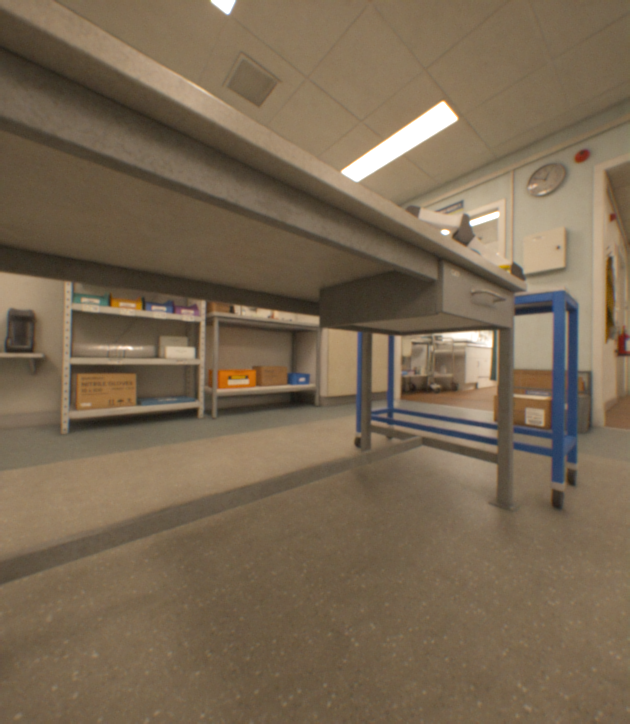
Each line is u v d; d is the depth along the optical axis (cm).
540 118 248.2
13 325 194.7
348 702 43.4
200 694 44.1
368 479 125.1
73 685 45.0
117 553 75.4
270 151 36.6
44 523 88.4
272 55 200.3
